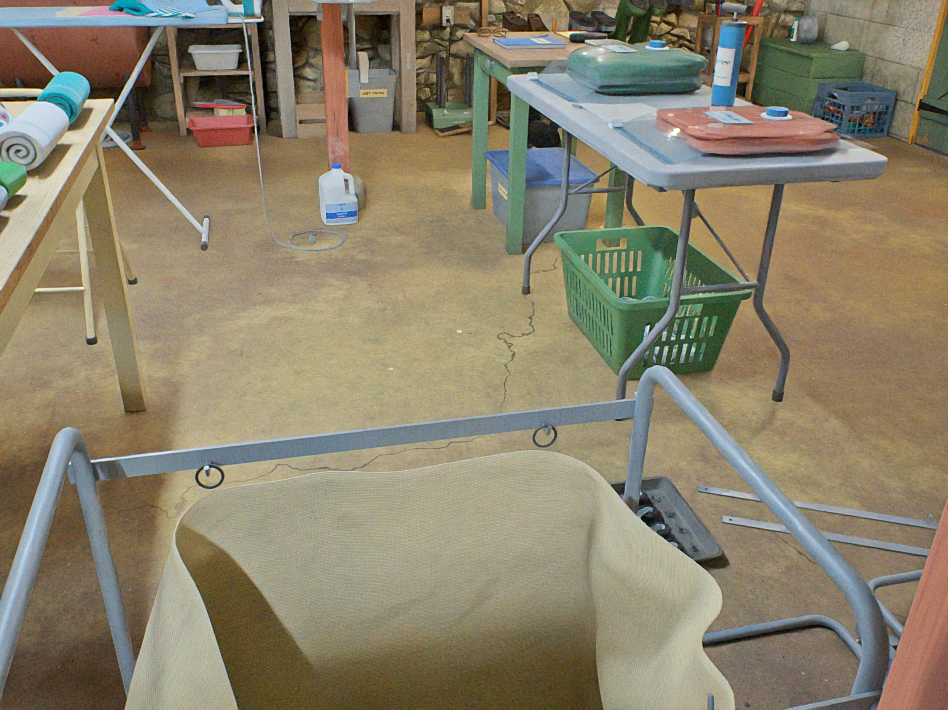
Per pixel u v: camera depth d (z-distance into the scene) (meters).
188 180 4.318
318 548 1.014
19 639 1.640
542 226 3.564
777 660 1.626
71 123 1.859
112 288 2.205
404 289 3.151
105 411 2.370
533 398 2.472
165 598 0.872
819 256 3.523
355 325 2.877
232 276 3.232
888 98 5.274
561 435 2.302
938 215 4.025
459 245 3.565
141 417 2.346
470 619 1.111
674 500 2.035
